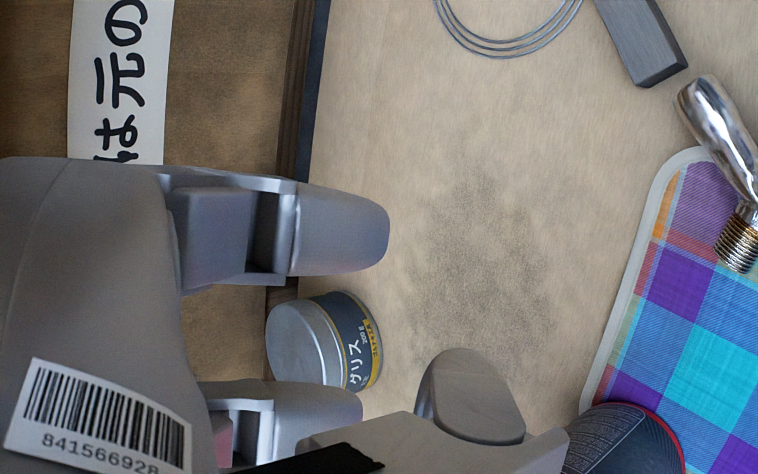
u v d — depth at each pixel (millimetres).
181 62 344
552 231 290
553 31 270
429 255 361
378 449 70
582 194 273
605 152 260
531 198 297
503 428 81
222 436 125
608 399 272
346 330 394
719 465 225
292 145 505
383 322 406
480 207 324
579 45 260
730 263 197
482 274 330
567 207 281
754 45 195
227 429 127
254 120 401
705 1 207
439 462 68
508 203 309
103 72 308
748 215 188
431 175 350
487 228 323
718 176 215
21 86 273
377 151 384
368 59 378
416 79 347
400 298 389
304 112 540
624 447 223
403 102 359
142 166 114
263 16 371
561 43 267
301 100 492
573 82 267
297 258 135
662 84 232
